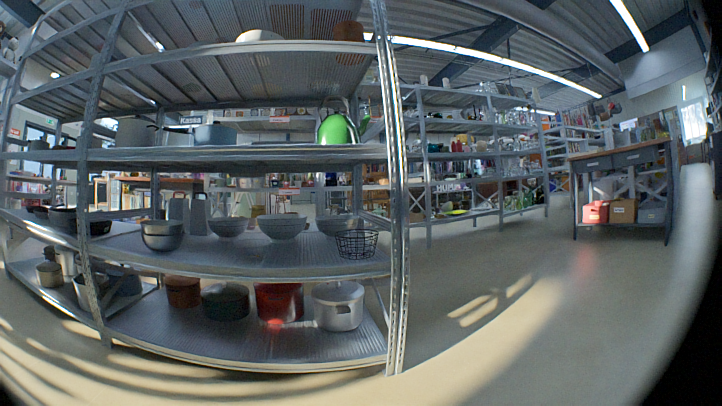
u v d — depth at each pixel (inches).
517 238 79.42
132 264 22.72
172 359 22.60
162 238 25.76
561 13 116.70
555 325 20.86
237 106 51.08
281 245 36.90
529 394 10.62
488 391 14.69
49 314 15.93
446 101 124.57
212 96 45.40
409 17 168.99
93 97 25.33
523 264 52.02
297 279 25.22
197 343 24.28
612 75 121.70
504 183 196.64
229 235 38.07
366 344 27.33
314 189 91.64
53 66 34.97
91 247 21.92
